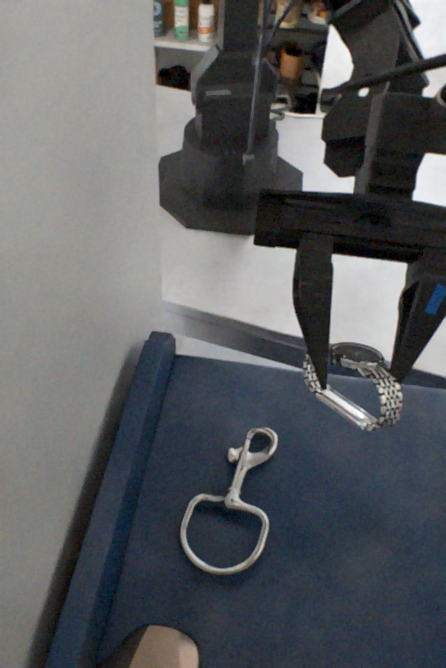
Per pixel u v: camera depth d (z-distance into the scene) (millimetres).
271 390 557
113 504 417
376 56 390
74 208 337
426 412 549
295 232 384
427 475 506
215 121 774
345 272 760
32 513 335
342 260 775
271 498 485
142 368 499
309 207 393
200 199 820
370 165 364
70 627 363
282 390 558
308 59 2301
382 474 505
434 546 465
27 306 289
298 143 959
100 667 387
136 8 408
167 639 394
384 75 323
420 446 525
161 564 446
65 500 395
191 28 2098
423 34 1376
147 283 570
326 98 409
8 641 324
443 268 377
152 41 465
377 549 462
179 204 823
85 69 325
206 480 493
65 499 395
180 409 539
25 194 270
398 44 385
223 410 540
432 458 517
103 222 398
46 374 327
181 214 808
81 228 354
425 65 282
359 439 527
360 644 416
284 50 2046
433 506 488
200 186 807
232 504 464
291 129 987
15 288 272
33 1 252
